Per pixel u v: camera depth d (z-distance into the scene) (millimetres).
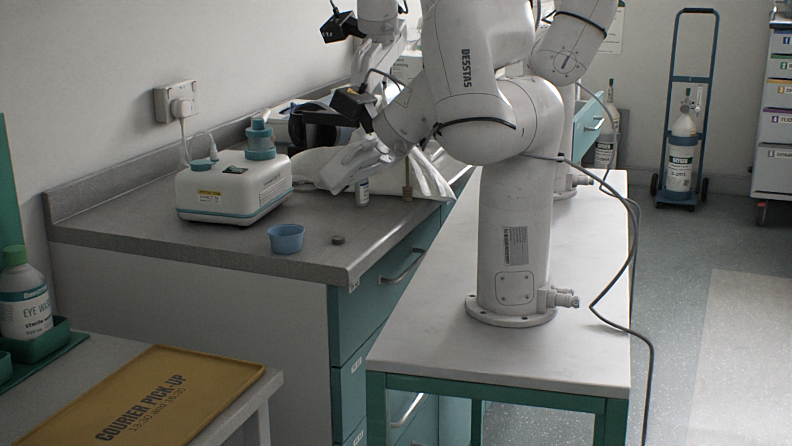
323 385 1447
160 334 1547
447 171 1871
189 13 1895
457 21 985
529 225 1098
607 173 1663
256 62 2176
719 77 4542
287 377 1470
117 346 1374
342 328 1412
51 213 1555
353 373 1479
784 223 4245
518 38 1037
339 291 1383
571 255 1369
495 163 1111
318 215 1599
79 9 1586
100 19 1639
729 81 4530
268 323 1449
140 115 1781
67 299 1605
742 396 2721
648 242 4011
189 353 1334
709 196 4662
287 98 2346
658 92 4678
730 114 4579
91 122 1649
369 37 1587
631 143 4816
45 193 1543
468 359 1048
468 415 2239
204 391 1233
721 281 3577
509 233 1102
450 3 993
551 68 1496
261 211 1543
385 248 1494
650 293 3468
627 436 2515
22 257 1296
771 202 4557
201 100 1975
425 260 1353
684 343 3060
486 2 1005
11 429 1152
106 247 1529
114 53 1686
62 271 1587
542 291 1133
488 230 1118
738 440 2493
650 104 4713
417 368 1039
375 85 1621
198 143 1952
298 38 2364
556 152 1093
